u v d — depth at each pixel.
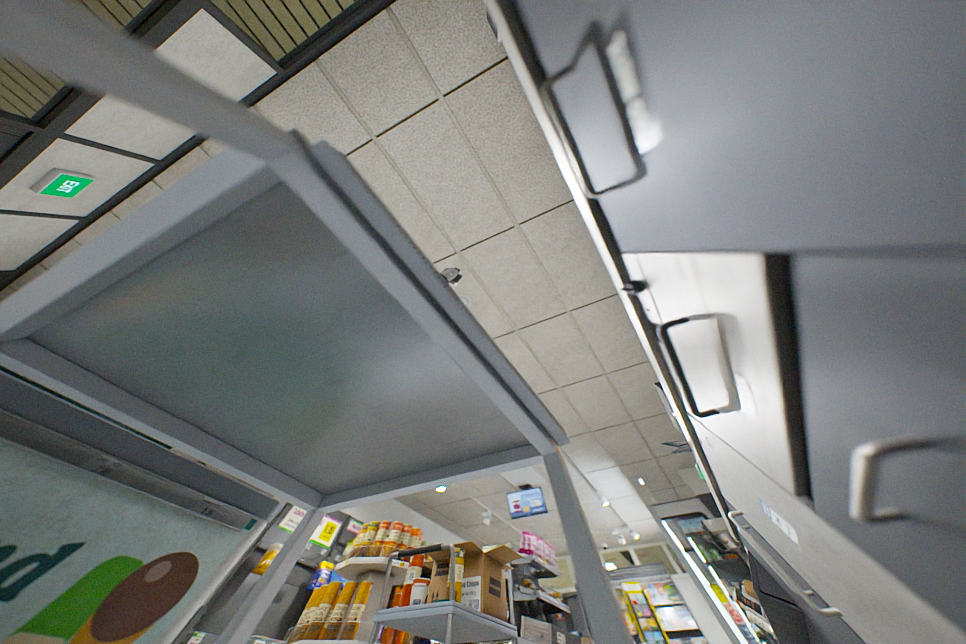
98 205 1.856
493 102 1.578
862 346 0.183
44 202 1.654
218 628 2.003
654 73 0.196
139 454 0.586
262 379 0.519
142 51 0.170
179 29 1.131
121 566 0.492
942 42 0.095
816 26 0.118
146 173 1.755
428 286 0.386
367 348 0.477
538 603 2.122
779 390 0.288
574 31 0.238
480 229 1.961
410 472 0.688
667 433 3.182
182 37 1.161
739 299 0.259
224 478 0.683
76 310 0.441
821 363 0.220
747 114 0.160
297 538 0.640
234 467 0.615
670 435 3.202
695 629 3.713
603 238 0.428
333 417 0.577
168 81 0.175
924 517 0.223
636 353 2.550
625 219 0.353
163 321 0.451
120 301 0.431
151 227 0.331
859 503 0.232
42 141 1.307
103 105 1.283
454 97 1.568
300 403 0.554
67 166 1.496
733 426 0.447
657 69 0.192
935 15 0.093
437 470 0.663
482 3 1.369
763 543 0.739
